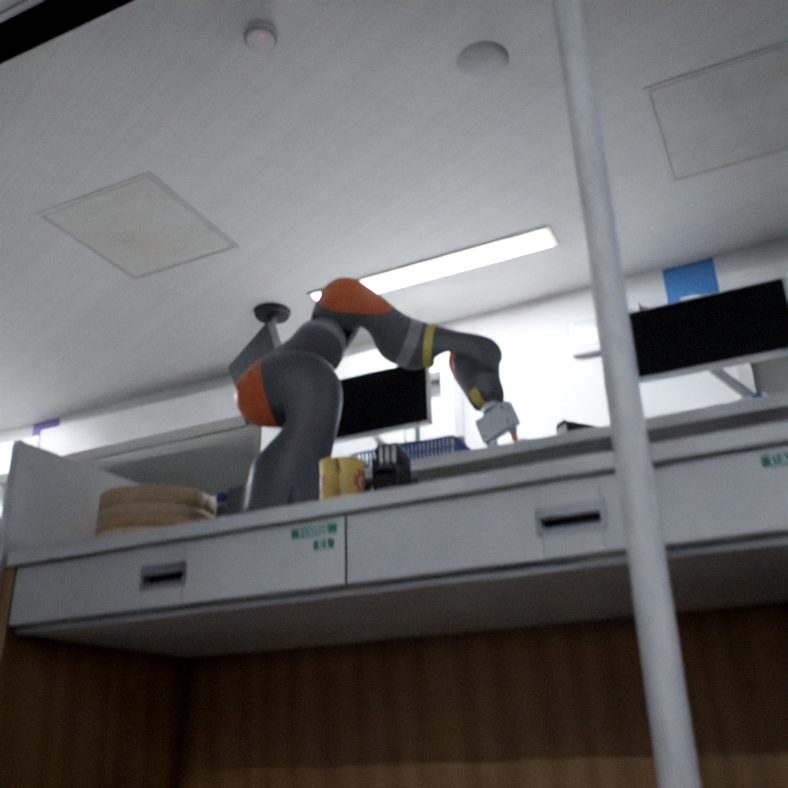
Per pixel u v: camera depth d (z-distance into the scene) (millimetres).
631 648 1707
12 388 5348
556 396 4260
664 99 3153
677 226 3918
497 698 1787
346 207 3713
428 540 1364
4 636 1686
